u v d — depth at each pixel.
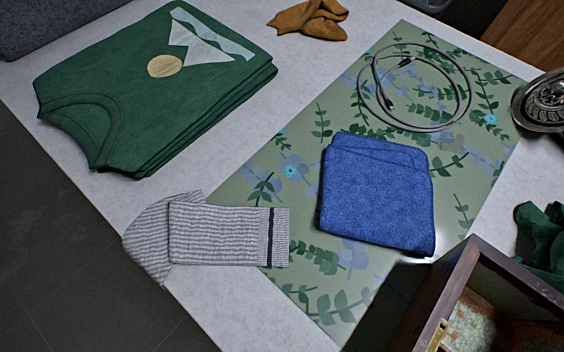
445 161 0.449
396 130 0.475
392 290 0.357
